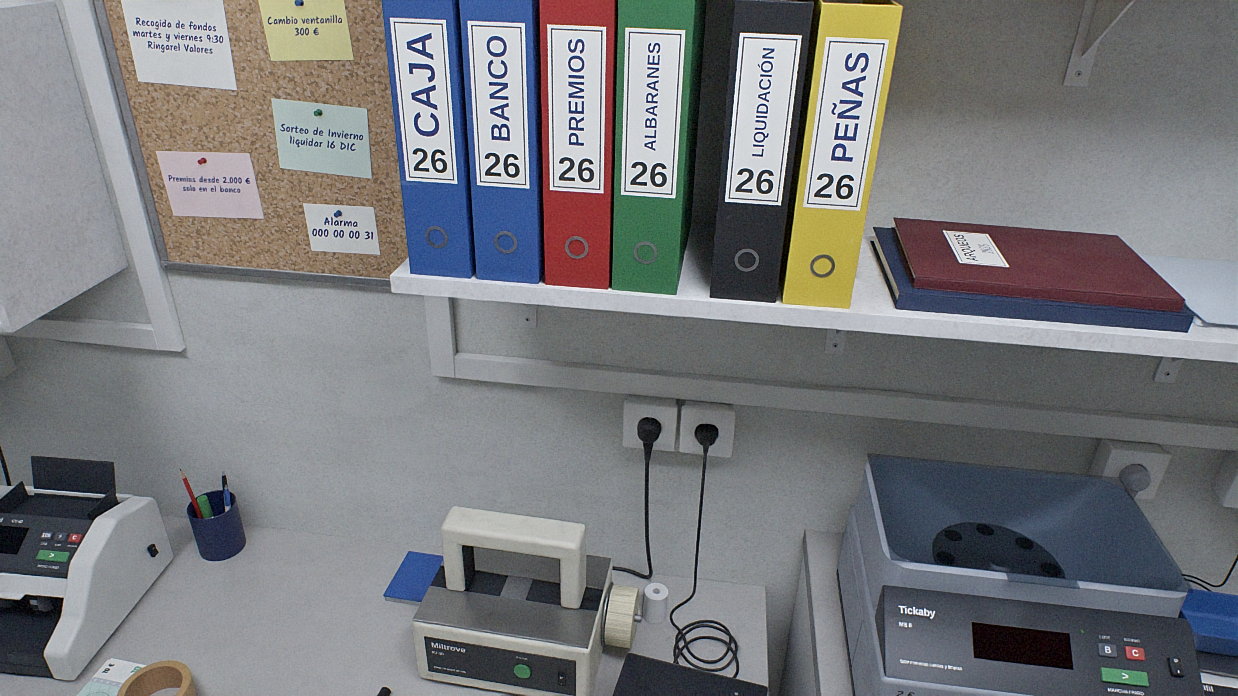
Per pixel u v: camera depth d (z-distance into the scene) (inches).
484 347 50.70
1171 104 38.82
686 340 48.49
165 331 52.68
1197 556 50.67
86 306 53.50
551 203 35.04
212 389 55.33
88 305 53.44
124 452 59.28
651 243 35.24
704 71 41.12
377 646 51.24
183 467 59.16
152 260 50.24
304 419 55.44
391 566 57.50
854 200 33.16
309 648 50.96
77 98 46.16
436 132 34.25
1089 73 38.52
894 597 37.91
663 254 35.44
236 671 49.27
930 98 40.22
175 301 52.31
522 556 51.21
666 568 57.24
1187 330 34.16
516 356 50.68
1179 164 40.04
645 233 35.10
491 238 36.23
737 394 48.94
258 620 52.84
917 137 41.19
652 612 52.90
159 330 52.71
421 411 53.73
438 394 52.88
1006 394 47.25
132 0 42.92
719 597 55.66
